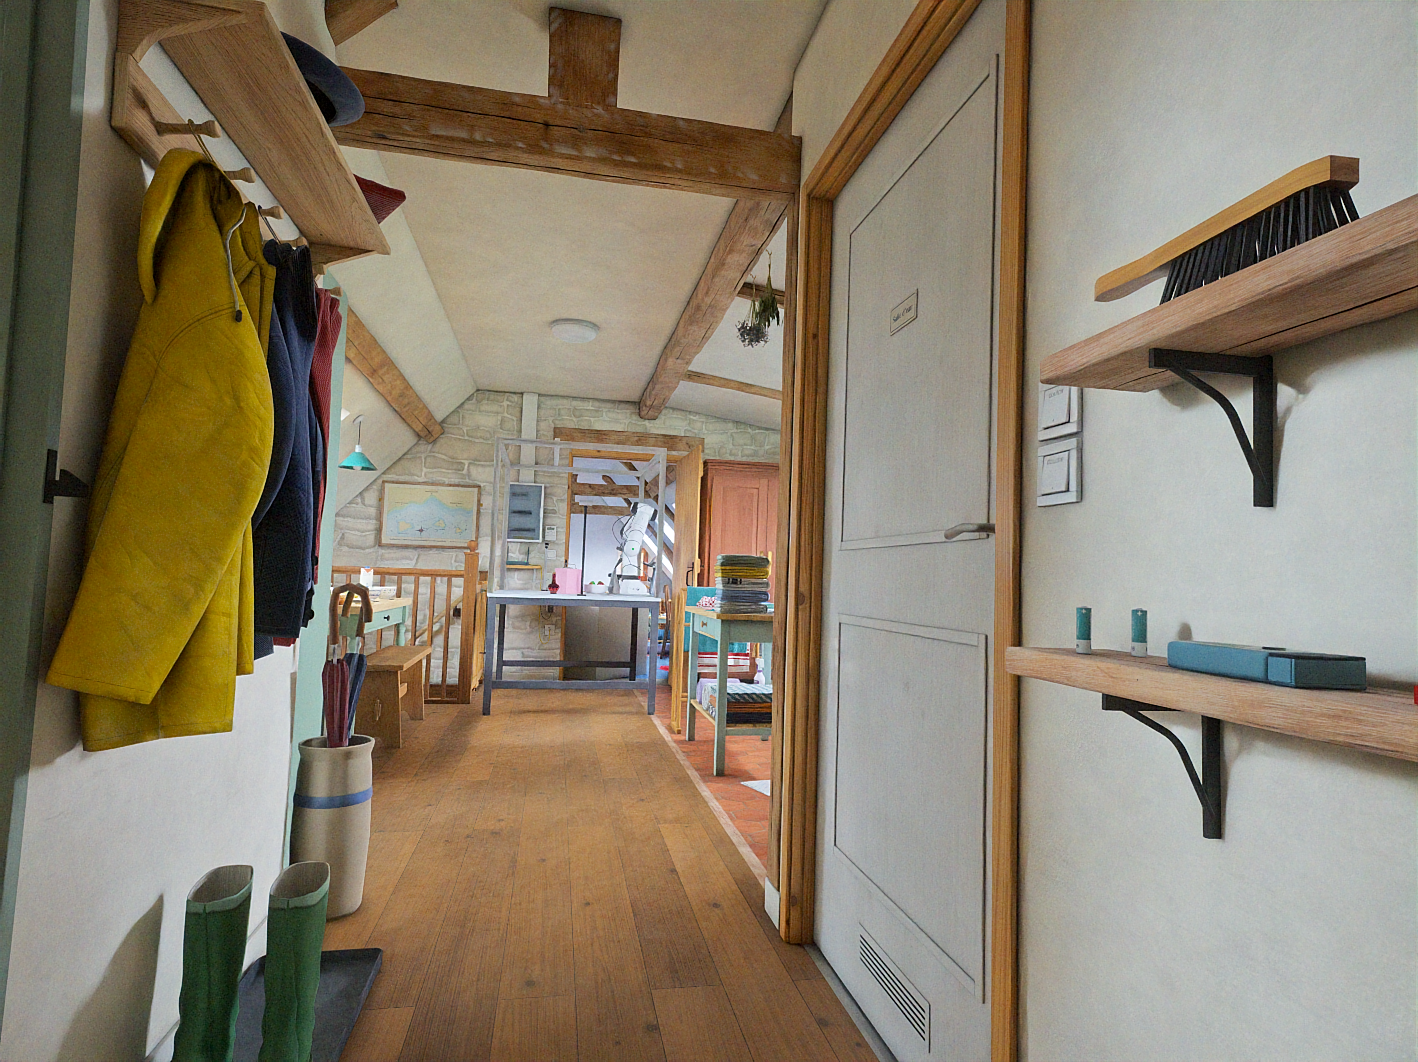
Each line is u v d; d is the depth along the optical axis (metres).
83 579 1.053
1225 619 0.783
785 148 2.302
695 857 2.685
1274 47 0.765
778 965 1.957
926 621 1.529
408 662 4.218
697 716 5.421
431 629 5.606
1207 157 0.835
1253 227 0.655
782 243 3.584
